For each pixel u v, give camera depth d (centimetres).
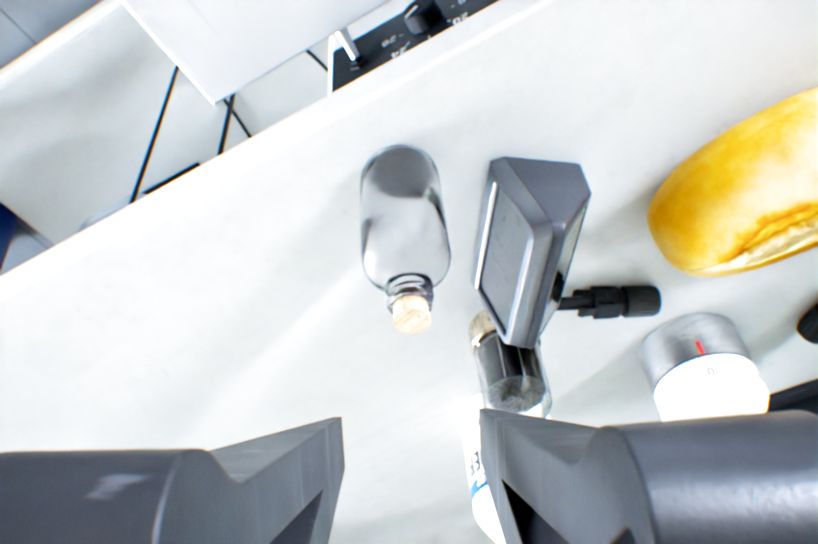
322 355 46.2
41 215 110.2
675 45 32.9
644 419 53.5
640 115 35.3
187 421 50.1
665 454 6.4
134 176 106.4
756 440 6.5
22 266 42.0
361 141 35.3
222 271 40.7
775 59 33.7
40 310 41.9
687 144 36.7
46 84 95.6
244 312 43.0
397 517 61.3
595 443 7.3
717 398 41.8
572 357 48.0
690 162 34.8
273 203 37.6
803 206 32.3
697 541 6.0
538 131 35.6
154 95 97.7
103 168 105.1
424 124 34.9
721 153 33.6
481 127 35.2
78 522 6.2
